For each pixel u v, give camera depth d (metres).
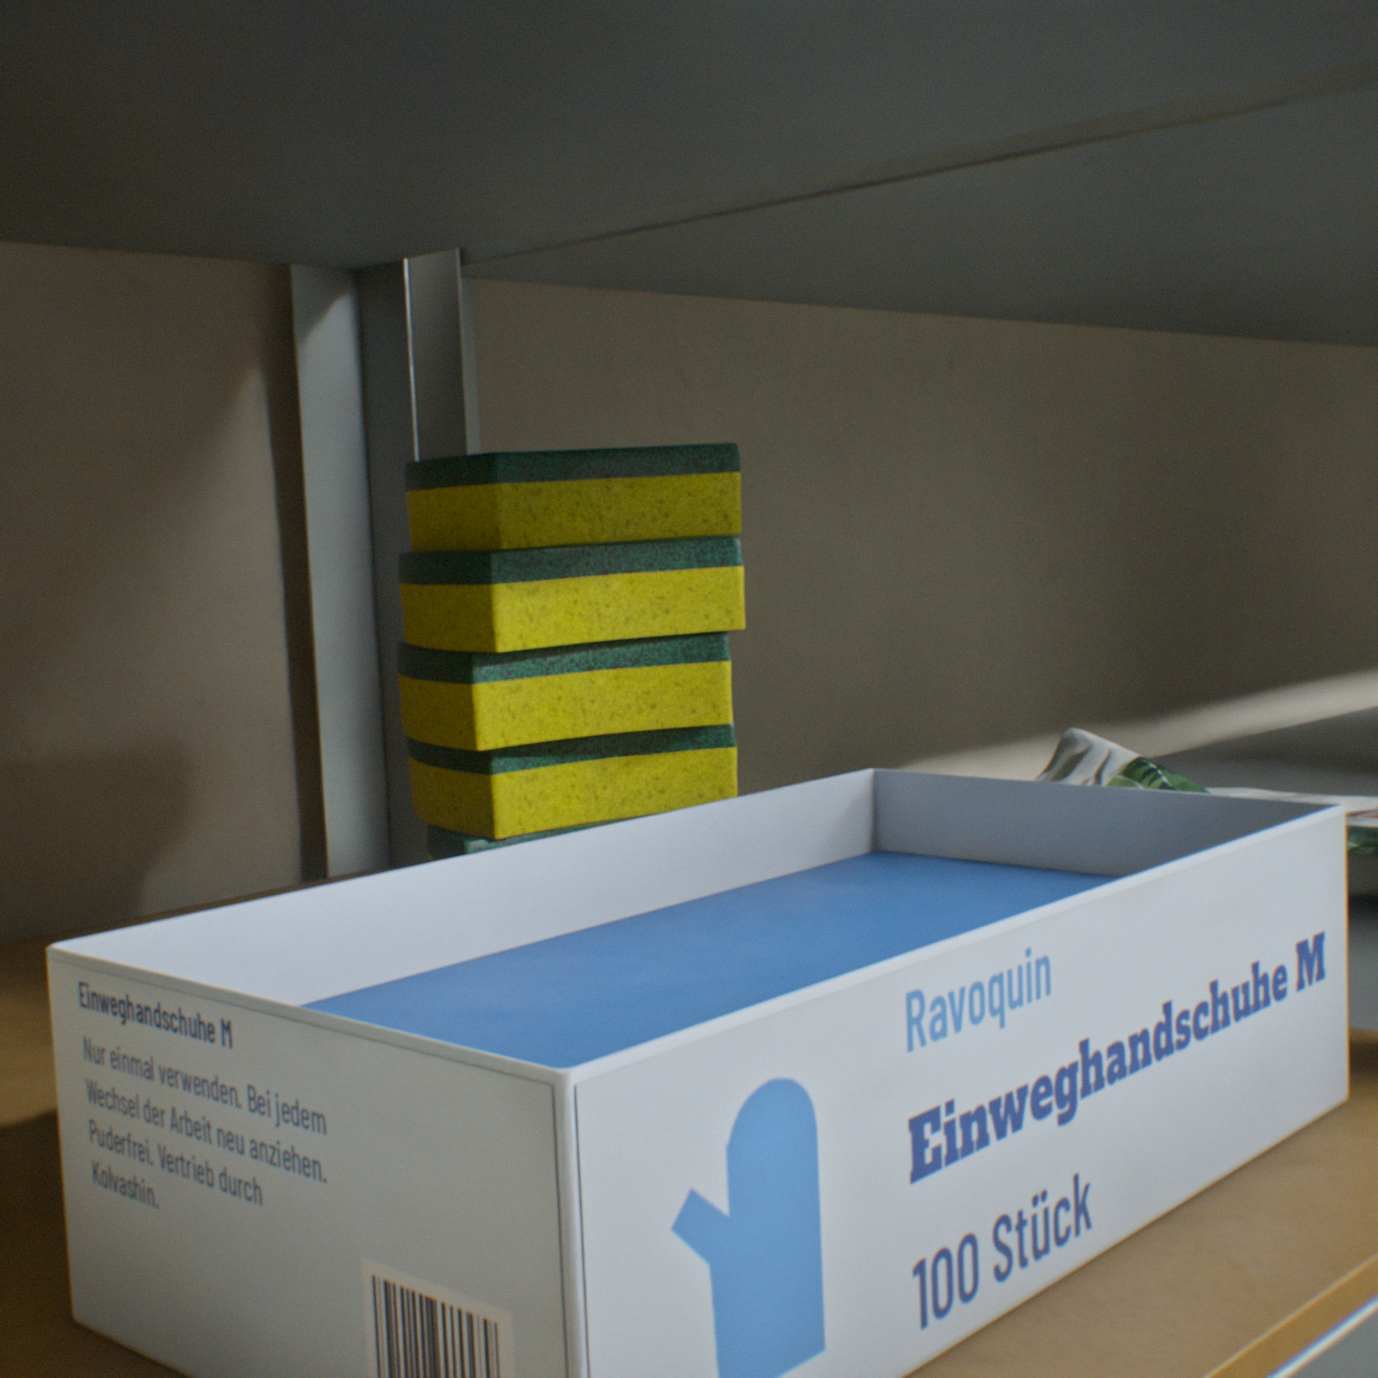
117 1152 0.325
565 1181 0.248
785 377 0.989
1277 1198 0.378
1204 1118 0.382
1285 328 1.237
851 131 0.528
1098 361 1.205
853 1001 0.292
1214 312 1.105
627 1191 0.256
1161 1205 0.369
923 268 0.840
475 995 0.376
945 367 1.089
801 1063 0.283
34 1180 0.420
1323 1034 0.424
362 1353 0.282
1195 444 1.297
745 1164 0.274
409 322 0.751
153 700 0.730
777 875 0.489
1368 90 0.504
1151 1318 0.326
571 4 0.386
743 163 0.569
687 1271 0.265
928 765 1.091
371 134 0.505
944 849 0.506
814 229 0.709
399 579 0.555
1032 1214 0.334
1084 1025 0.345
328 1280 0.286
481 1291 0.262
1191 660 1.304
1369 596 1.502
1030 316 1.081
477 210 0.634
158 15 0.382
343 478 0.770
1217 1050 0.385
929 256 0.800
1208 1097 0.383
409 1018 0.361
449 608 0.515
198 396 0.739
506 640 0.503
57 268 0.696
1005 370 1.132
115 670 0.718
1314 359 1.419
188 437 0.737
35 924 0.698
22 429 0.688
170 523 0.733
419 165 0.551
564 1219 0.249
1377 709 1.446
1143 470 1.249
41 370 0.692
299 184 0.573
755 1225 0.276
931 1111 0.309
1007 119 0.520
